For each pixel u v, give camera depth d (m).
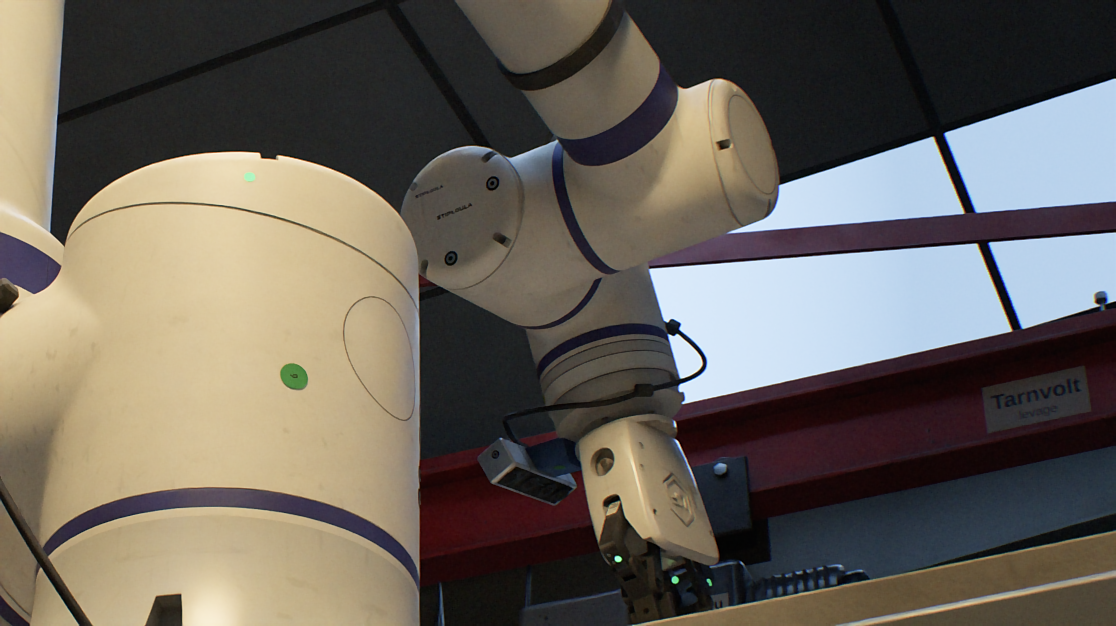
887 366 4.849
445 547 5.147
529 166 1.756
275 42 6.544
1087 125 6.880
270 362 1.034
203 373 1.031
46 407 1.074
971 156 6.985
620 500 1.785
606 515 1.779
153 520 1.001
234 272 1.056
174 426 1.021
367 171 6.988
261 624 0.962
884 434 4.798
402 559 1.031
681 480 1.822
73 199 7.061
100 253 1.094
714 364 7.794
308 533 0.997
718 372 7.830
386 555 1.019
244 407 1.022
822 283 7.462
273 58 6.603
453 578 5.161
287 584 0.980
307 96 6.728
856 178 7.058
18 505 1.083
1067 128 6.890
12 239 1.223
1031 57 6.636
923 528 8.004
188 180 1.086
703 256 5.202
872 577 8.005
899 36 6.557
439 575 5.153
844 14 6.494
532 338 1.874
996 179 7.071
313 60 6.612
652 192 1.695
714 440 4.974
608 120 1.663
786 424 4.914
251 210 1.073
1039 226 4.855
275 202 1.077
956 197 7.136
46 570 0.936
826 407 4.889
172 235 1.073
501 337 7.642
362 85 6.696
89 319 1.079
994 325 7.659
